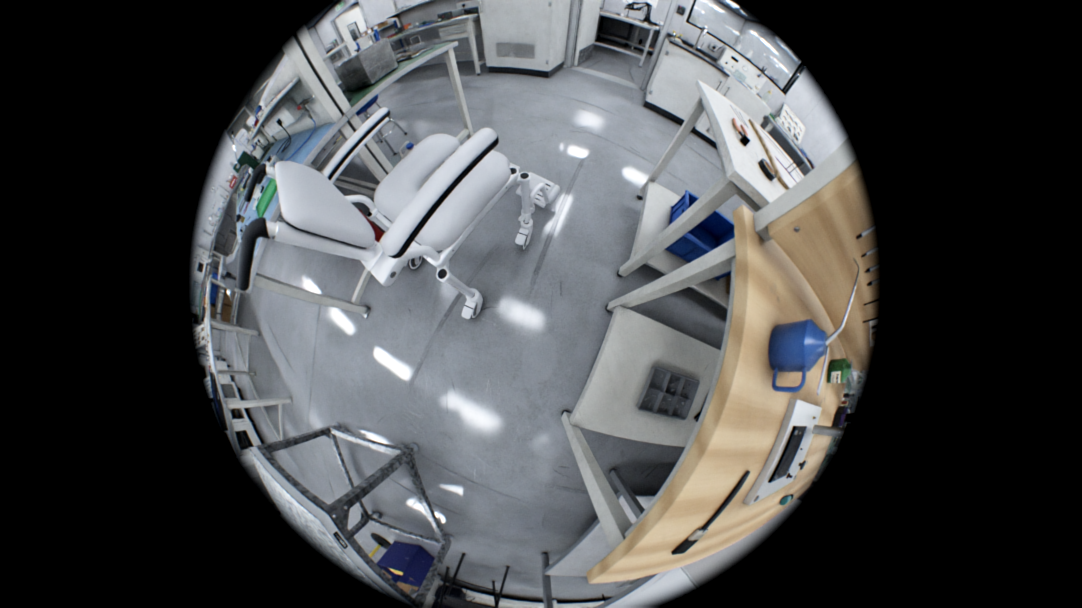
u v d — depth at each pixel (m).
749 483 0.107
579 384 0.946
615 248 1.120
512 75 1.666
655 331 0.814
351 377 0.907
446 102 1.517
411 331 0.996
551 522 0.708
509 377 0.953
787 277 0.199
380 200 0.546
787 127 0.665
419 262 1.069
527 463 0.834
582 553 0.460
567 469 0.823
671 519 0.114
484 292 1.053
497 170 0.558
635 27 1.957
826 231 0.083
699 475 0.133
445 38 1.142
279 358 0.865
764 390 0.155
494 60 1.510
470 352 0.979
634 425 0.713
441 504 0.721
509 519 0.713
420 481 0.700
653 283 0.595
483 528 0.678
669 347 0.796
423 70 1.900
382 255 0.328
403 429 0.853
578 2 0.803
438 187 0.322
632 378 0.766
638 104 1.557
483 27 1.059
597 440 0.868
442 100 1.535
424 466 0.797
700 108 0.485
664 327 0.818
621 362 0.784
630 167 1.281
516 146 1.308
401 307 1.026
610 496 0.283
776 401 0.147
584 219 1.160
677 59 0.834
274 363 0.842
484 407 0.912
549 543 0.641
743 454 0.131
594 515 0.717
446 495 0.747
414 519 0.648
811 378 0.143
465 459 0.829
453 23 0.942
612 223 1.158
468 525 0.679
